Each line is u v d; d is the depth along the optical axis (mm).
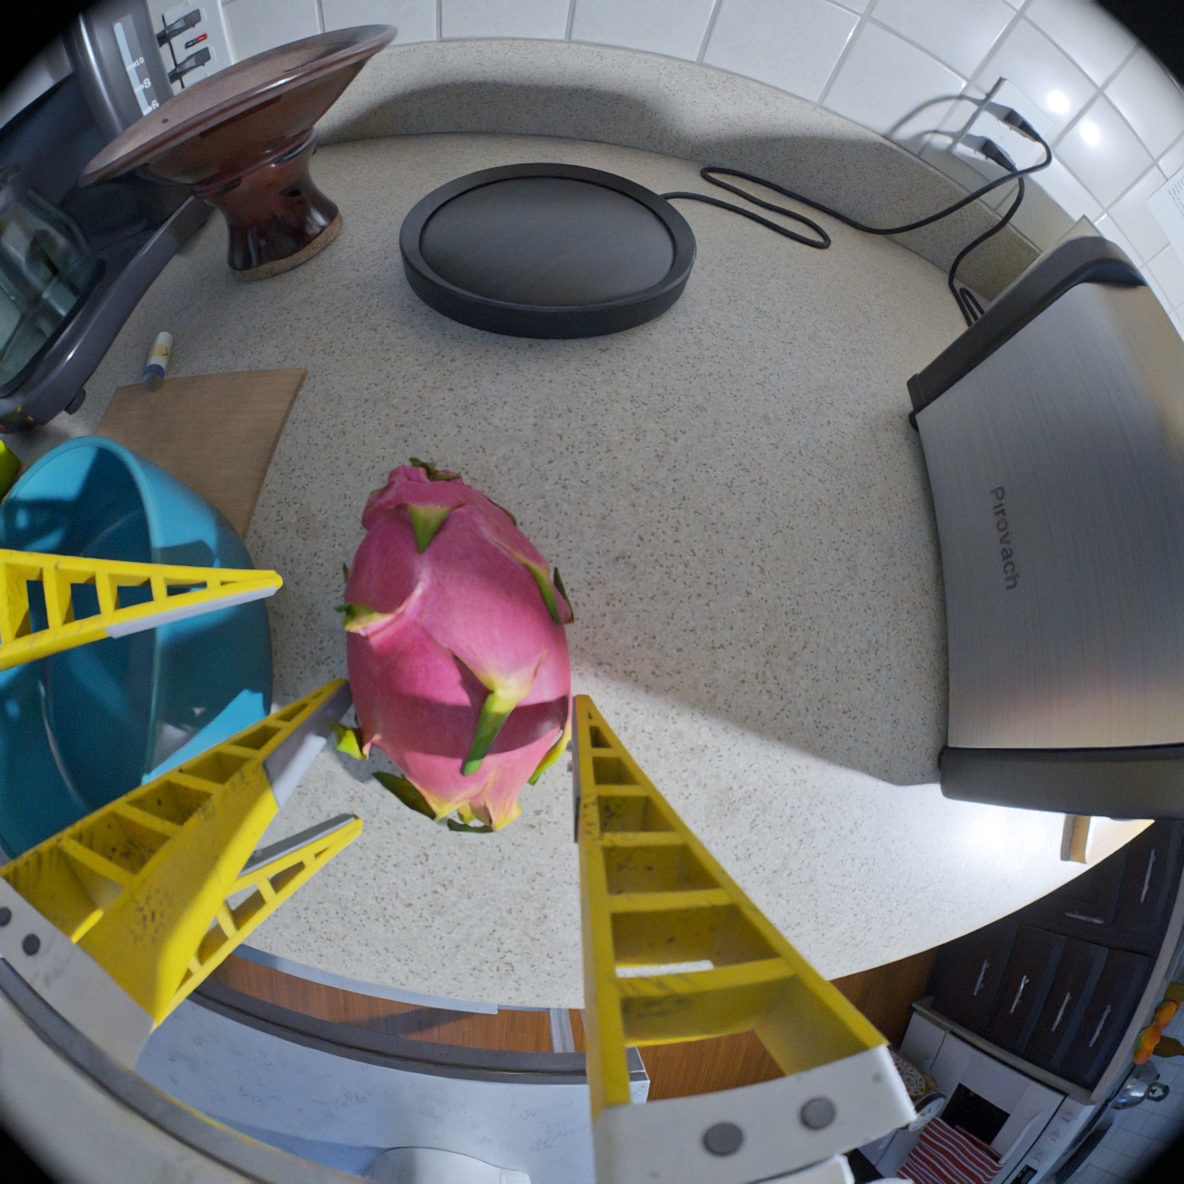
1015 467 155
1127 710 90
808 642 201
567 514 196
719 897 61
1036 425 139
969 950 867
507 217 215
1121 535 98
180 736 93
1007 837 198
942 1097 547
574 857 168
